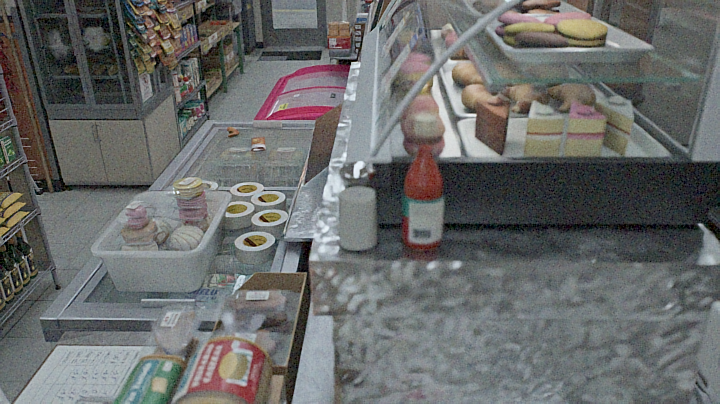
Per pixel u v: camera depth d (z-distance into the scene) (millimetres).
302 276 1487
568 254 922
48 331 1686
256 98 6659
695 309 928
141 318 1661
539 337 974
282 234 2080
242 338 1038
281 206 2223
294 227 2033
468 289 925
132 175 4410
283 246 2018
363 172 889
